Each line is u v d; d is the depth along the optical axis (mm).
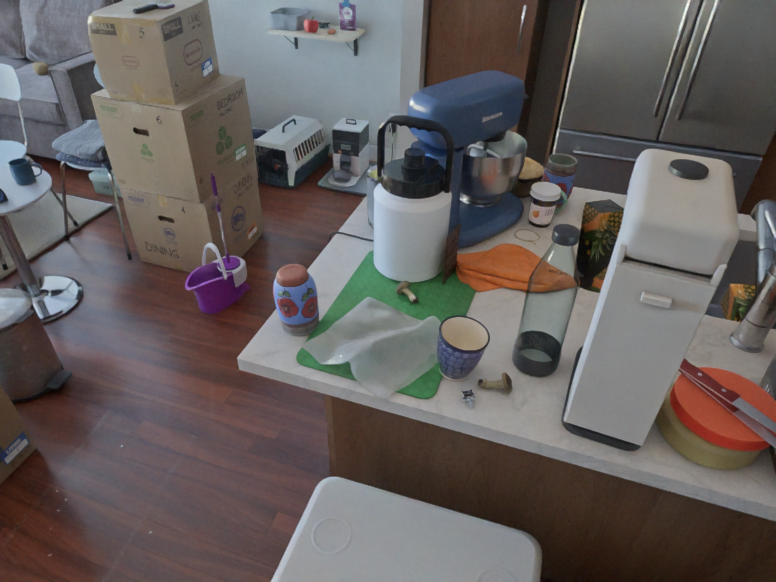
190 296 2675
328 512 1344
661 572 1461
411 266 1218
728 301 1388
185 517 1790
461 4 2543
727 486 862
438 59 2716
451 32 2625
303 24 3303
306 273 1061
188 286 2481
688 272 796
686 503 1286
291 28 3287
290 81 3723
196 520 1783
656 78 2298
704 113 2314
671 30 2186
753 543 1289
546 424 950
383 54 3416
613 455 903
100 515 1791
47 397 2171
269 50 3646
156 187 2566
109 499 1835
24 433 1918
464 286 1243
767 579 1343
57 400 2160
